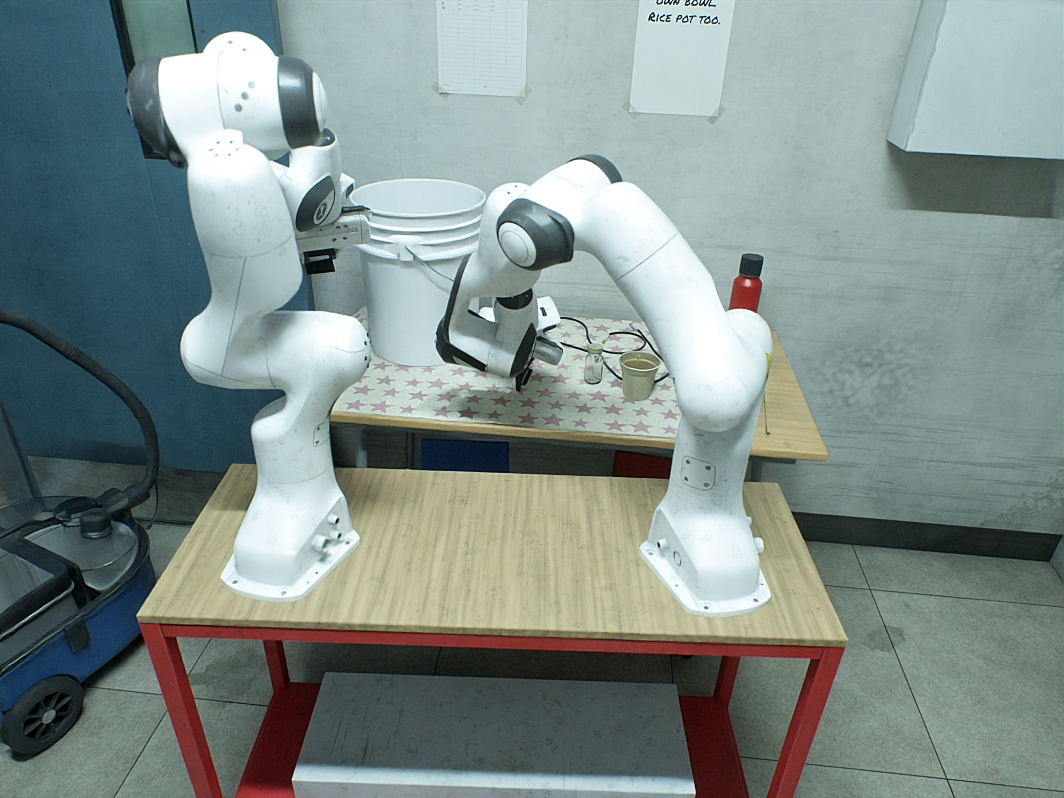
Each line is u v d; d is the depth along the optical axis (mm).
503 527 1259
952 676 1938
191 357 1009
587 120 1815
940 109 1593
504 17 1719
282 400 1105
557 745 1447
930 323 1987
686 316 991
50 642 1621
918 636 2052
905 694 1884
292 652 1932
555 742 1453
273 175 873
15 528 1686
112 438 2198
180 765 1653
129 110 854
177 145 851
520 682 1571
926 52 1575
